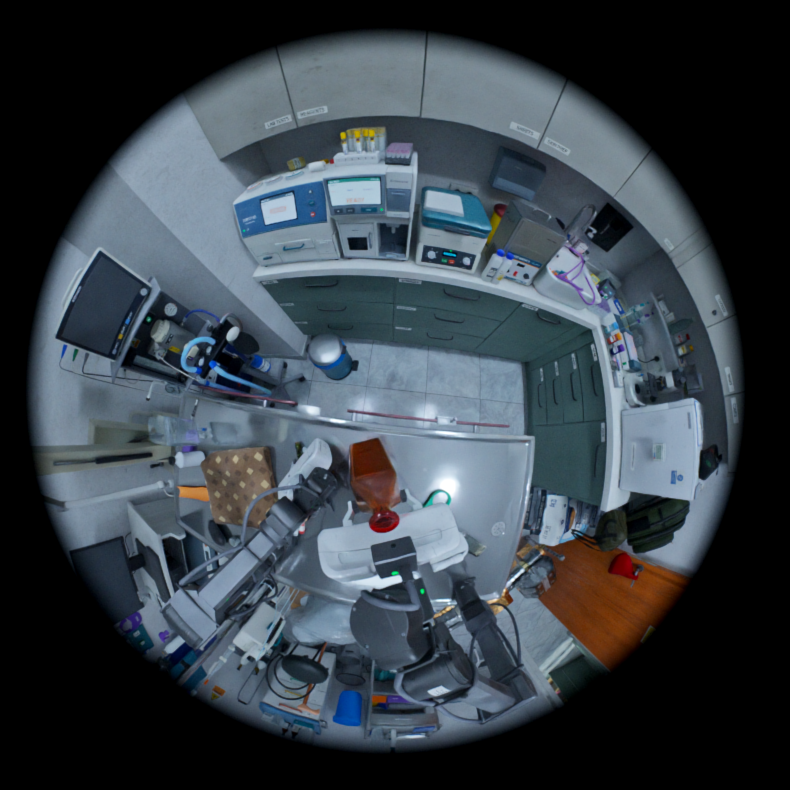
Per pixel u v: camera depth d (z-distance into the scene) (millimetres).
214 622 82
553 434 1043
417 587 144
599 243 520
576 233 605
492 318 965
